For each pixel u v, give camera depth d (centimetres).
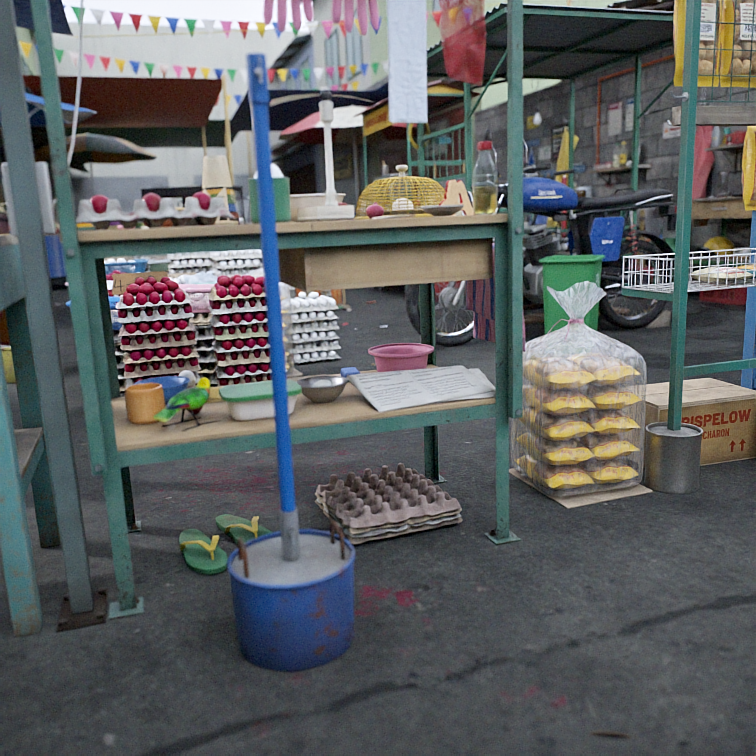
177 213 133.7
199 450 142.6
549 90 819.9
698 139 605.3
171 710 114.0
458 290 411.5
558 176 569.7
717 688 113.7
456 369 174.7
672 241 611.7
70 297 126.6
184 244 134.4
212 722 110.8
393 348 195.1
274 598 119.2
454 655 125.2
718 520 174.6
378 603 143.3
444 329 491.7
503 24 391.2
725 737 103.2
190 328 289.2
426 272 153.6
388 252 150.2
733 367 196.8
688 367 192.0
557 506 186.9
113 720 112.2
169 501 201.6
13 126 124.0
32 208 127.3
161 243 133.1
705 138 598.9
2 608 147.4
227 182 160.5
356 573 155.8
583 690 114.6
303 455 236.8
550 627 132.4
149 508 197.2
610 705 110.9
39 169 130.1
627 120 698.5
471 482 206.4
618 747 102.1
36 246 128.6
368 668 122.6
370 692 116.3
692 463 190.6
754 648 123.6
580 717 108.5
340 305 619.4
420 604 142.2
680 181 181.4
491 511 185.5
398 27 139.2
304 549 132.4
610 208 430.6
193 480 217.6
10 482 130.9
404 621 136.4
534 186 409.1
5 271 134.2
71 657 129.4
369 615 139.0
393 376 169.1
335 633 124.3
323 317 388.5
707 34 180.5
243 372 305.2
